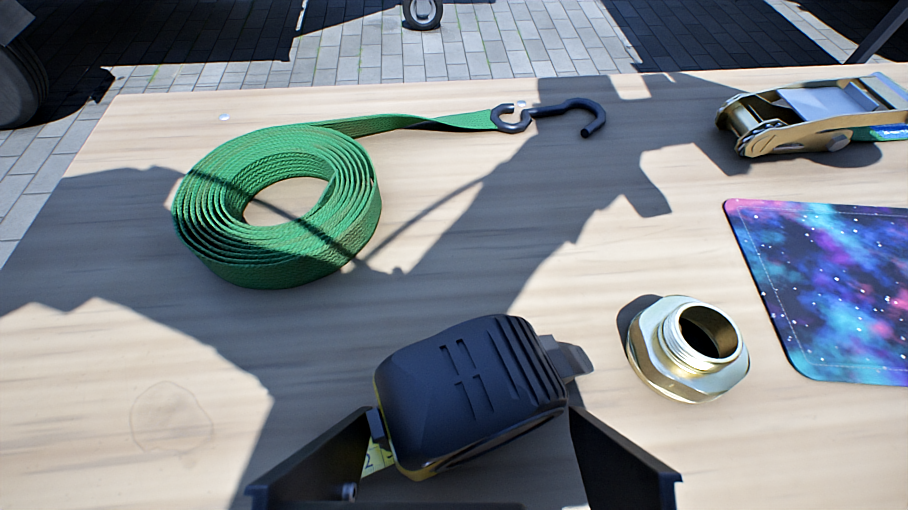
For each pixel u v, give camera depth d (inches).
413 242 9.52
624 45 73.47
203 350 7.89
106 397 7.34
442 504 3.02
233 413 7.22
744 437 7.15
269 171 10.19
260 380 7.57
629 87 13.44
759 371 7.85
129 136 11.53
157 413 7.20
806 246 9.56
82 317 8.25
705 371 7.01
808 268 9.19
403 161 11.14
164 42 71.09
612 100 12.99
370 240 9.53
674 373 7.05
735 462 6.91
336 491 4.32
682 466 6.86
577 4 82.77
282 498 3.08
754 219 10.03
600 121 11.88
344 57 69.33
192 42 71.21
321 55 69.56
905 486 6.75
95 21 74.97
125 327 8.14
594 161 11.28
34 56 52.03
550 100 12.93
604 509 4.34
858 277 9.07
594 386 7.62
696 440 7.10
